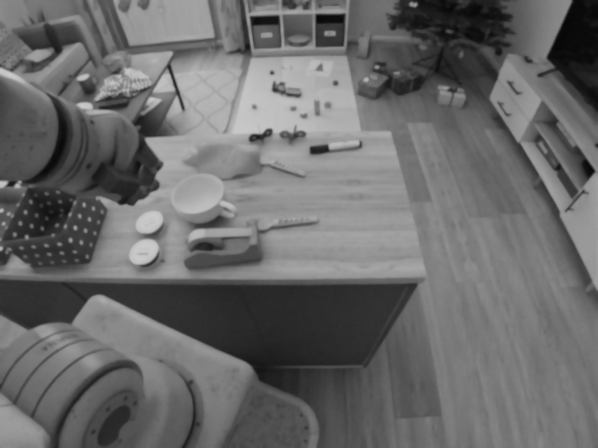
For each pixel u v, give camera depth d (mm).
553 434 1083
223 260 608
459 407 1181
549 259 1556
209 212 630
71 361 219
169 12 2736
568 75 1616
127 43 3043
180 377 379
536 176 1914
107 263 629
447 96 2317
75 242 588
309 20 2875
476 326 1372
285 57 2881
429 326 1385
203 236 574
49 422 186
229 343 963
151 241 634
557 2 1841
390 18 2344
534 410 1146
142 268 618
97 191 225
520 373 1238
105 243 659
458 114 2311
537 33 2105
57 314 816
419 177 1925
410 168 1973
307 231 661
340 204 701
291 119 2288
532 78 1745
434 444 1109
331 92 2491
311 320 788
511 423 1127
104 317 449
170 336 433
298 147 818
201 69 2832
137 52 3119
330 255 626
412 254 621
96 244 658
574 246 1595
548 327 1345
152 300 705
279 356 1080
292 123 2259
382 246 634
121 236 669
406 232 652
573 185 1572
